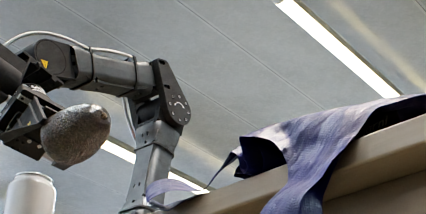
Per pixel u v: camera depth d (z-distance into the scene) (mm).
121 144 3948
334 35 3148
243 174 781
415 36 3414
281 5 2924
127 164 4442
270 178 710
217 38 3381
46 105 994
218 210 736
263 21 3283
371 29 3358
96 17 3223
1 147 4212
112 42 3383
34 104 953
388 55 3539
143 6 3168
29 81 1078
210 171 4557
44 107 981
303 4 2986
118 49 3431
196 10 3202
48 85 1099
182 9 3193
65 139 896
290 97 3841
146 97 1308
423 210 650
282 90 3780
